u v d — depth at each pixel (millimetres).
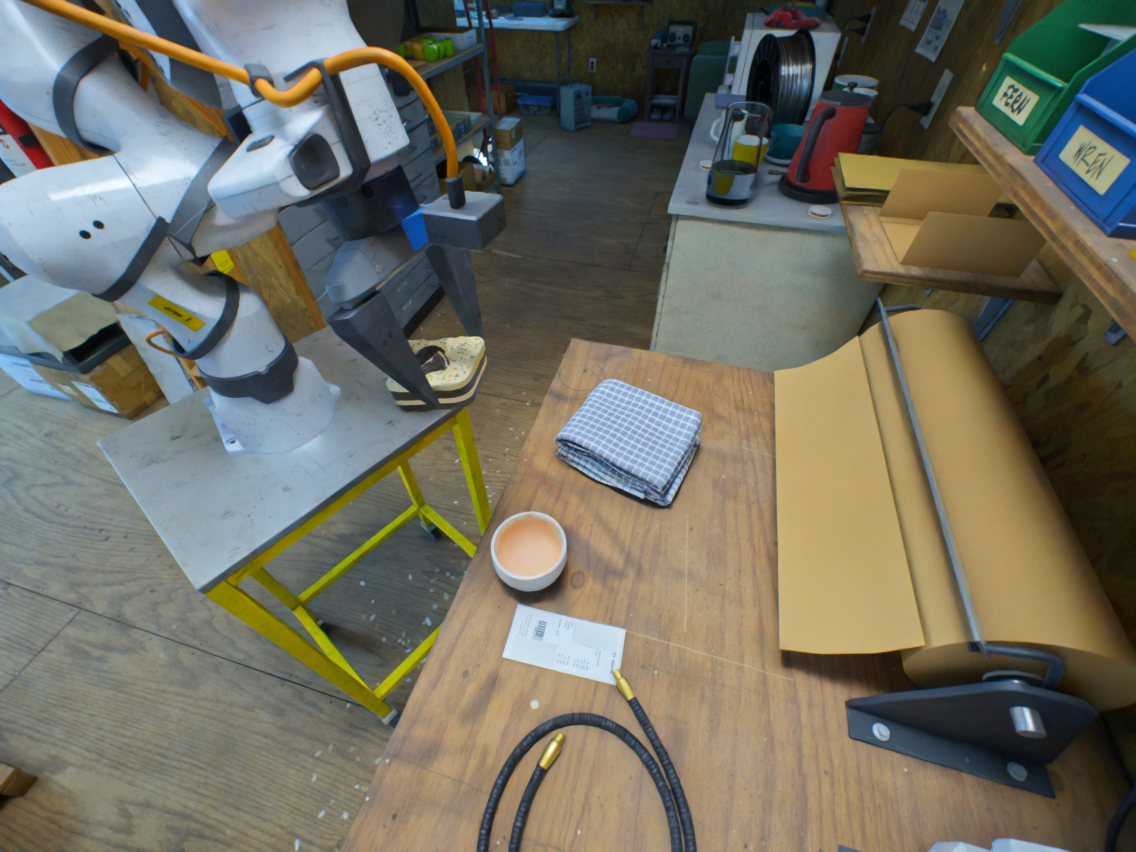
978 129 465
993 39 964
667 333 1519
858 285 1247
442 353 415
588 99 4447
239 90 267
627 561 596
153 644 1350
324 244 1650
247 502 655
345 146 273
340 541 1571
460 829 422
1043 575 381
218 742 1190
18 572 1498
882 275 693
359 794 1120
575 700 491
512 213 3280
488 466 1783
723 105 1827
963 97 1037
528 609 552
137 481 679
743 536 619
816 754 459
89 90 449
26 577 1487
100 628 1380
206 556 600
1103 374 564
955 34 1139
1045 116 395
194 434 740
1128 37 351
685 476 685
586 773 449
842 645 456
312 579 1481
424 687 499
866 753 460
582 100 4500
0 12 420
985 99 485
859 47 2010
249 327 598
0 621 1394
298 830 1076
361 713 1233
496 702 490
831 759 456
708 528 627
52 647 1345
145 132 471
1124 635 362
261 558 625
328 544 1563
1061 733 394
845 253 1199
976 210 768
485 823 417
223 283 589
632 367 850
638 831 421
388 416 766
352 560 1307
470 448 872
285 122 269
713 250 1285
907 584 438
